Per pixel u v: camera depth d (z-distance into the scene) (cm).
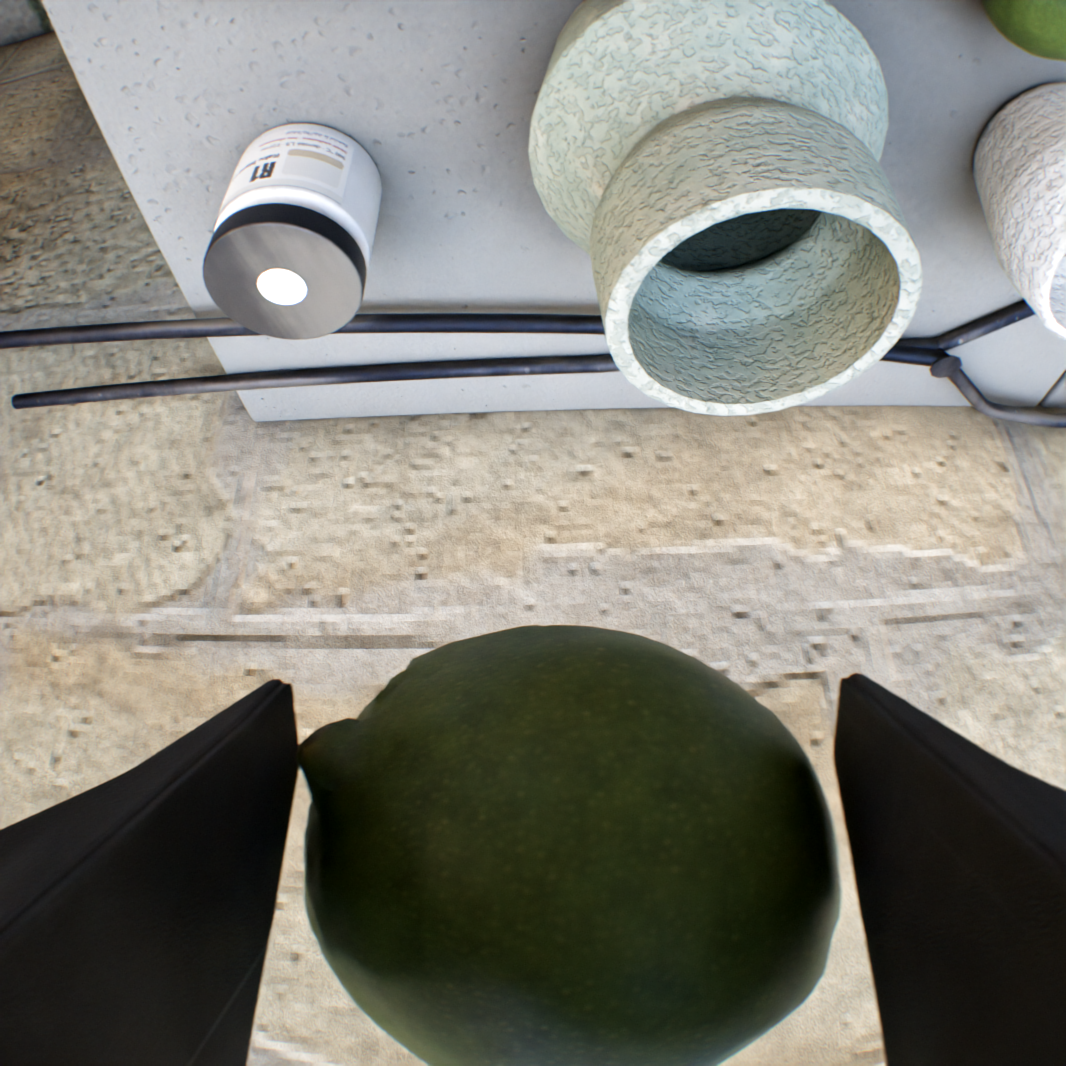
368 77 29.3
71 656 43.7
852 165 18.8
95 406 54.3
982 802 5.3
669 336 27.4
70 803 5.6
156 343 57.2
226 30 26.7
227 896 6.8
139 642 44.1
